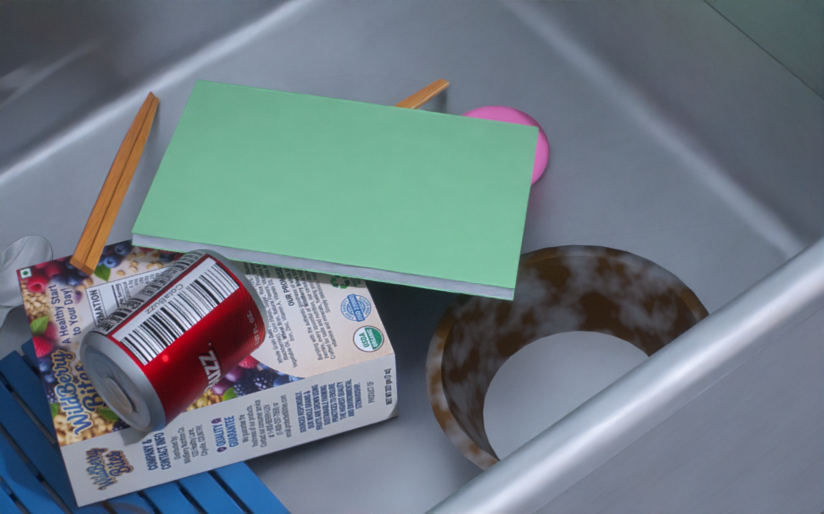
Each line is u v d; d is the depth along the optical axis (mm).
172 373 986
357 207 1115
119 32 1239
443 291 1161
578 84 1255
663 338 1103
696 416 725
